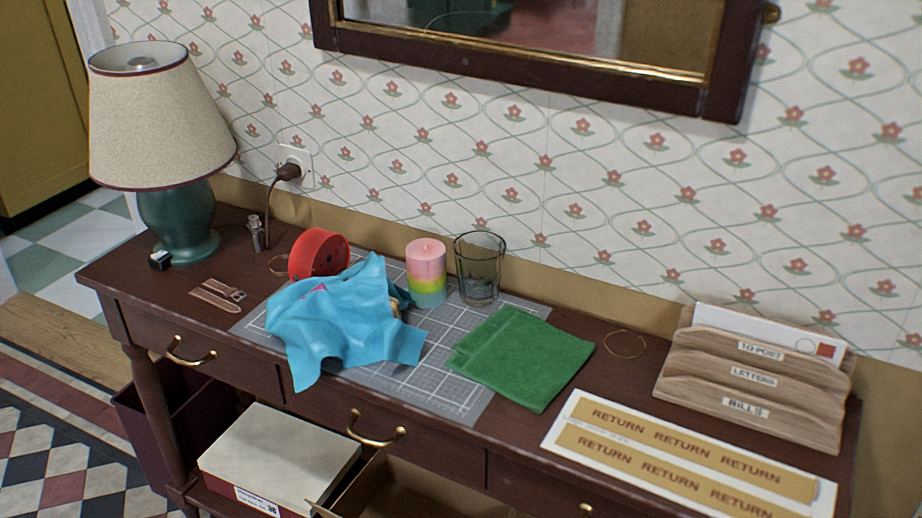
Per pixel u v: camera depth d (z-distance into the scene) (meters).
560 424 1.036
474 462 1.093
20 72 2.796
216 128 1.262
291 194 1.465
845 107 0.900
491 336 1.182
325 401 1.202
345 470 1.645
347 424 1.150
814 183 0.964
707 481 0.951
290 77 1.307
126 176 1.199
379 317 1.154
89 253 2.878
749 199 1.017
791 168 0.968
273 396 1.272
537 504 1.072
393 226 1.374
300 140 1.375
